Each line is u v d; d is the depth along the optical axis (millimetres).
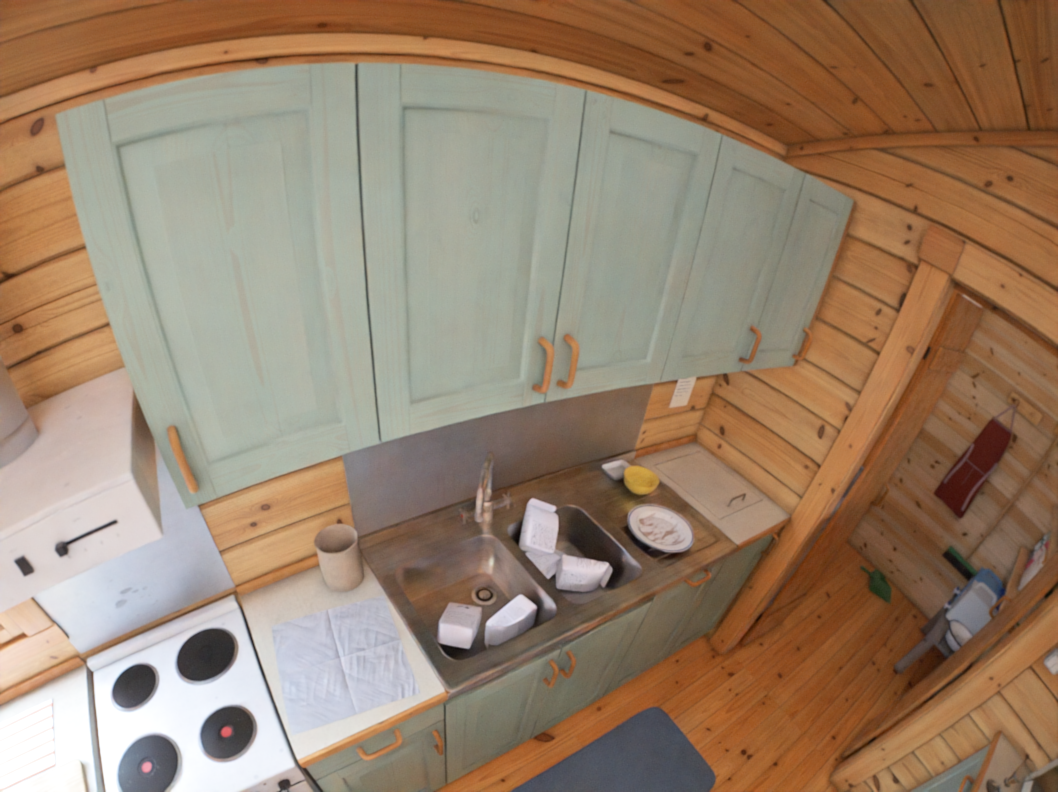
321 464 1205
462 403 914
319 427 798
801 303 1171
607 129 572
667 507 1700
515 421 1428
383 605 1347
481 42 549
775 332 1223
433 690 1190
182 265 483
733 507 1723
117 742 1050
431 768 1587
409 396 843
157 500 648
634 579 1533
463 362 843
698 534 1616
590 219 712
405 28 475
